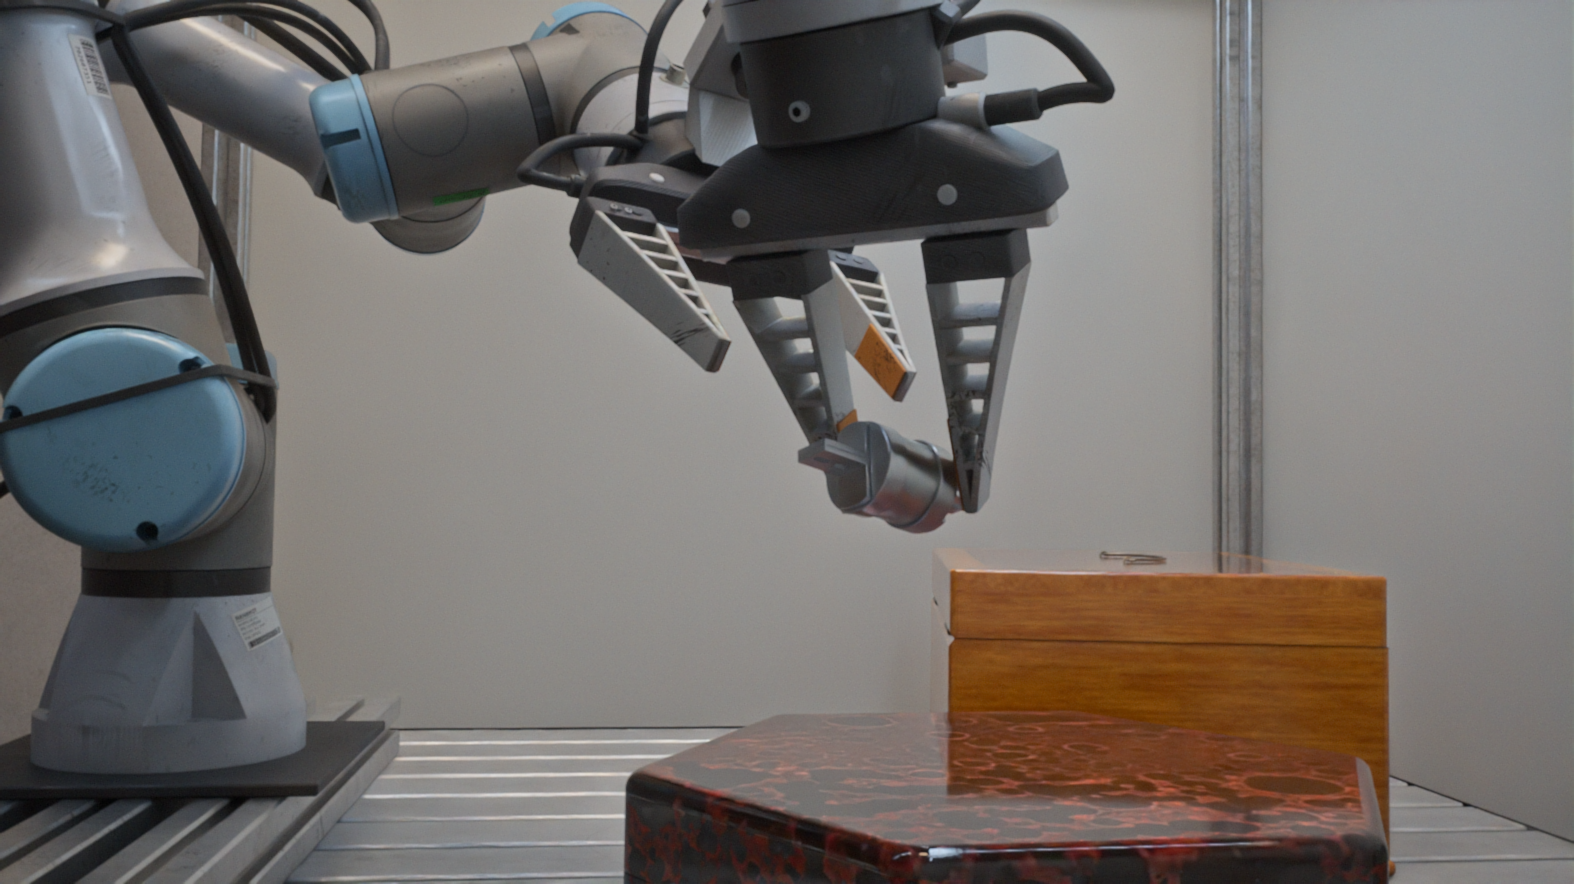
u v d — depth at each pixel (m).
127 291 0.567
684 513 1.089
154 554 0.672
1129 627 0.686
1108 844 0.373
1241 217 1.130
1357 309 0.977
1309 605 0.680
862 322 0.521
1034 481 1.124
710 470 1.093
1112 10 1.149
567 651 1.074
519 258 1.082
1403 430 0.916
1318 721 0.677
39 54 0.571
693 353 0.463
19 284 0.561
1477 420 0.837
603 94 0.592
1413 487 0.904
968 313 0.411
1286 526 1.075
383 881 0.649
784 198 0.407
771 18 0.375
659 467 1.089
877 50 0.377
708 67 0.538
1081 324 1.134
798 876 0.392
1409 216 0.914
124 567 0.671
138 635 0.664
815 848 0.387
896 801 0.419
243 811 0.601
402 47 1.079
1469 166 0.850
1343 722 0.676
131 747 0.649
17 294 0.558
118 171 0.589
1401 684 0.913
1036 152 0.389
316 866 0.666
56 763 0.655
